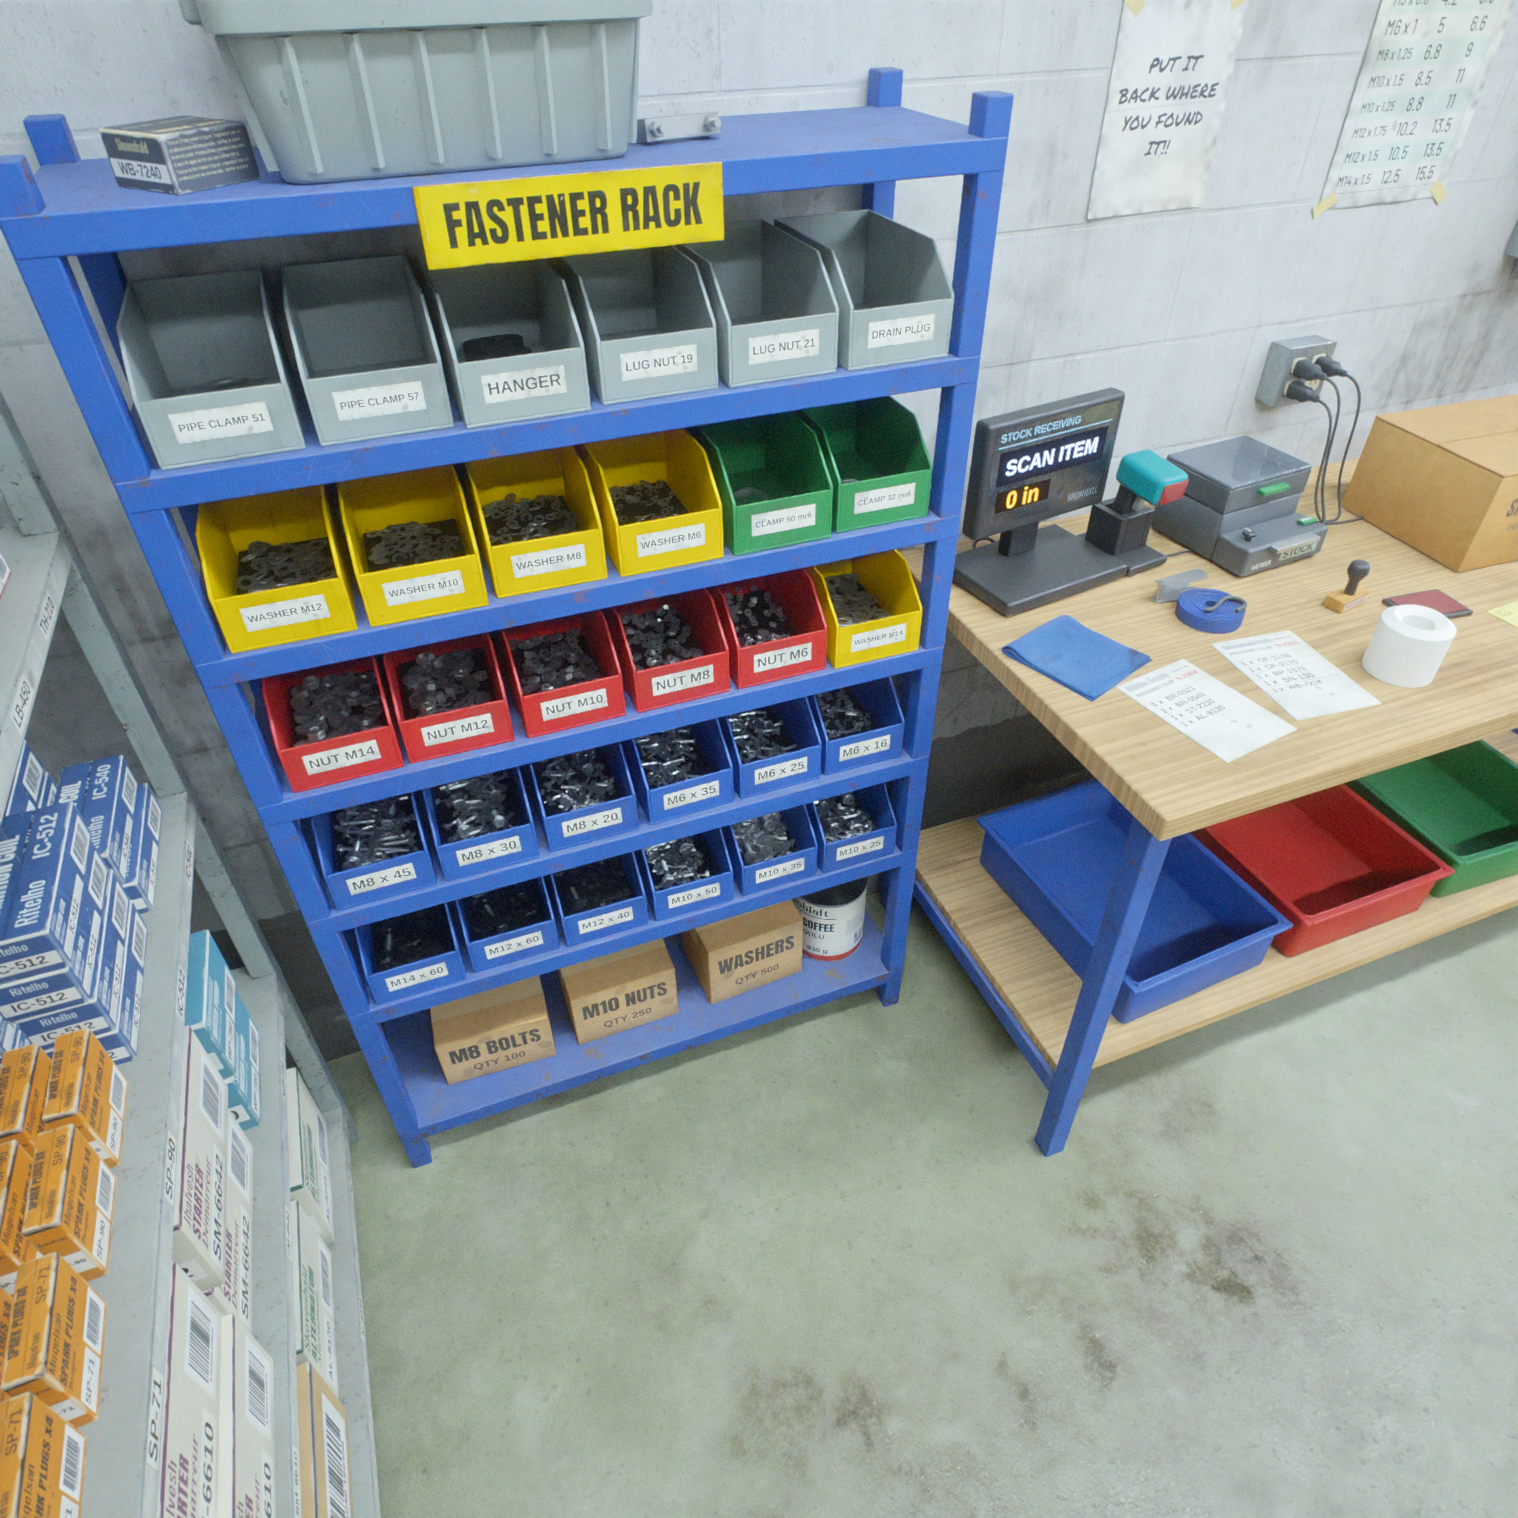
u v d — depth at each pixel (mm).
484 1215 1799
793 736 1731
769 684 1494
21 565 1050
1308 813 2241
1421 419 1796
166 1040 1049
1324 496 1961
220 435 1036
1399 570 1738
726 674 1459
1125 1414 1552
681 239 1071
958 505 1420
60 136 1042
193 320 1170
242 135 954
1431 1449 1513
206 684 1173
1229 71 1503
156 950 1142
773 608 1601
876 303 1414
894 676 1989
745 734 1731
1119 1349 1622
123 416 984
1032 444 1558
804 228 1358
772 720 1760
